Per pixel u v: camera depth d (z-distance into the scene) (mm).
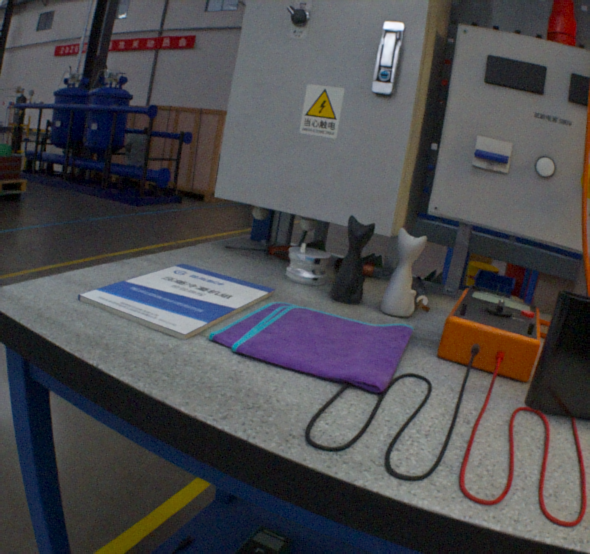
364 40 665
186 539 957
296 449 334
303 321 562
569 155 622
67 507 1155
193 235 4706
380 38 654
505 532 266
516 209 671
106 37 9060
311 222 801
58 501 584
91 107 5878
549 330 421
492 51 641
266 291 651
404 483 310
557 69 604
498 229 691
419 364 513
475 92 665
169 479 1389
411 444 359
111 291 551
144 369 406
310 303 655
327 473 314
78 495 1215
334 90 698
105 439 1506
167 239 4383
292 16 691
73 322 466
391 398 430
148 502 1267
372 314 652
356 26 665
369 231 662
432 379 480
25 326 437
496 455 354
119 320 494
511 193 671
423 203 834
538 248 968
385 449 349
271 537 974
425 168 812
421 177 799
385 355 491
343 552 1006
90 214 4948
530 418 420
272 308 599
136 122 7257
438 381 478
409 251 641
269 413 375
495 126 663
